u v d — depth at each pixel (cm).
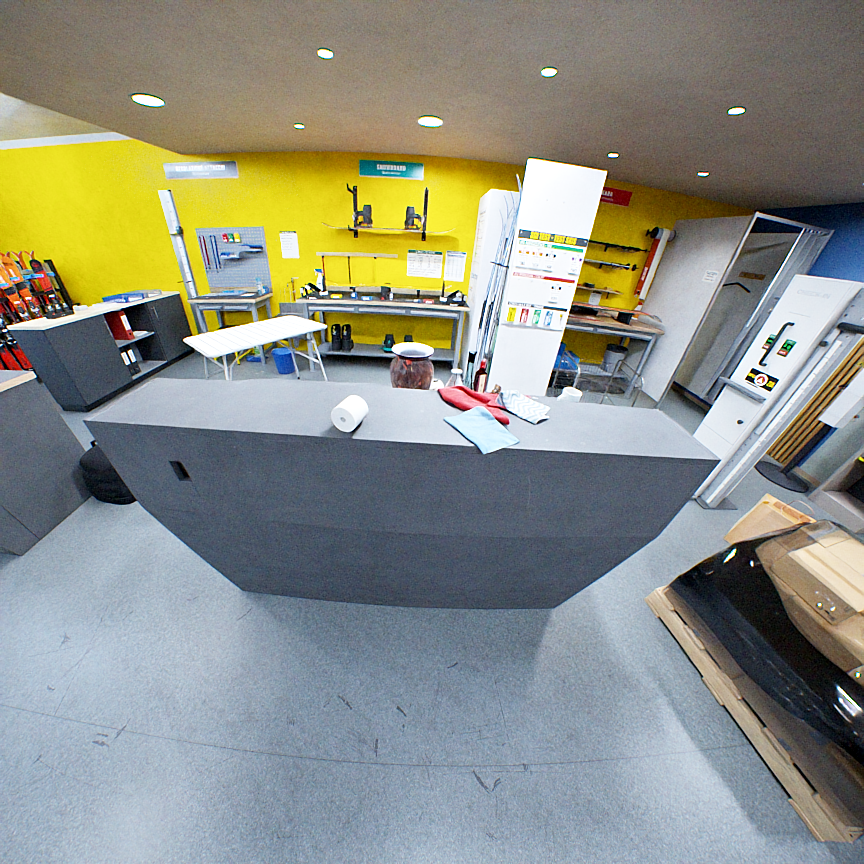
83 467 152.7
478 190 291.9
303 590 125.5
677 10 77.9
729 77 102.5
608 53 103.2
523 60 115.7
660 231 288.5
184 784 77.8
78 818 67.9
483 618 133.3
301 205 301.8
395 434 63.7
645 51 98.3
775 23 74.5
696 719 97.9
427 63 124.7
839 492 202.8
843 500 194.5
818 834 69.2
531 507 72.9
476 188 290.8
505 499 71.2
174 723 90.1
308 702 101.0
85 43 103.5
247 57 121.2
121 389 289.9
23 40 97.8
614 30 90.9
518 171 279.8
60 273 335.0
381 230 317.4
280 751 88.0
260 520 78.8
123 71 125.6
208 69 129.3
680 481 67.4
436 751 91.5
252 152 271.5
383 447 62.8
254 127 208.5
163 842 67.2
